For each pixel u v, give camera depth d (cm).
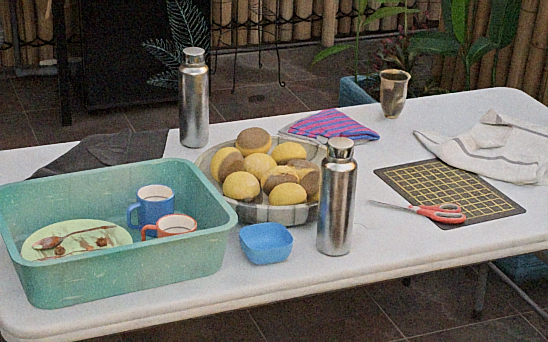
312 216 208.2
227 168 218.8
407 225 214.5
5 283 190.3
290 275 195.6
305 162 219.4
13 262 192.6
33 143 413.0
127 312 183.7
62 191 205.0
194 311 188.8
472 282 331.2
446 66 430.3
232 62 502.5
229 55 511.1
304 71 494.8
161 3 421.9
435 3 547.5
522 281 330.6
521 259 326.1
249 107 453.3
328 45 525.6
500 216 218.8
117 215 211.7
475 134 255.6
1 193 199.3
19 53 478.9
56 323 179.7
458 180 233.3
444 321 311.2
